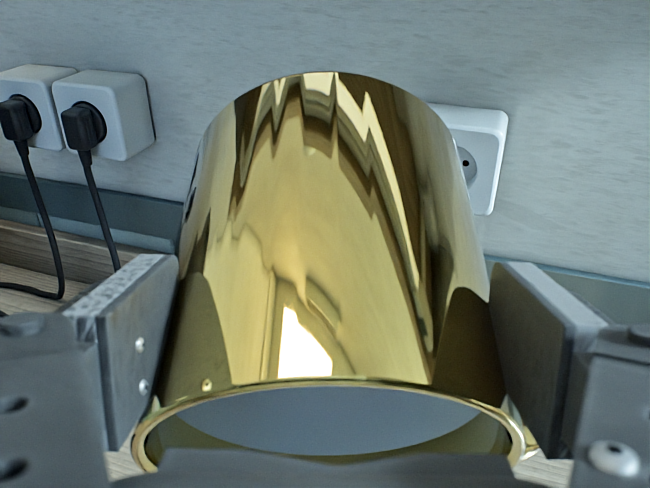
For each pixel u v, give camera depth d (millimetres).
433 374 91
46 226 559
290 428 158
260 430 154
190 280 111
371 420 160
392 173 120
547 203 445
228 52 469
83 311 79
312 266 100
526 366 93
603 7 364
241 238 109
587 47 380
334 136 124
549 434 82
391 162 122
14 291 642
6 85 503
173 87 504
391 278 101
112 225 608
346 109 131
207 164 137
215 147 138
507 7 383
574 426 77
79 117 469
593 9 367
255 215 112
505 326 105
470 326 104
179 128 524
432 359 93
